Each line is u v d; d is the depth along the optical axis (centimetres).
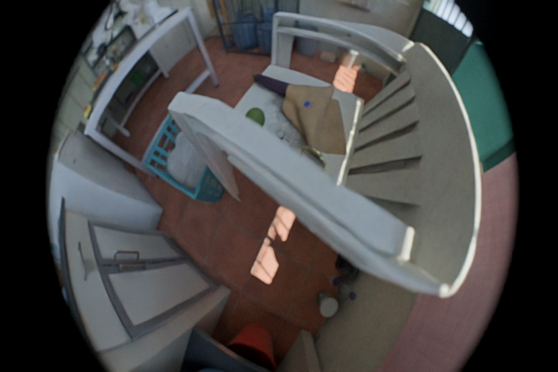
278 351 62.5
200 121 18.5
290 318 68.8
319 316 68.3
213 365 28.4
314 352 47.3
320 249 78.4
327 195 14.9
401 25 49.0
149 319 19.8
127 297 18.5
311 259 77.2
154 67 137.2
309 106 36.5
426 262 10.3
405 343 12.4
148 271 36.6
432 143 14.3
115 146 44.9
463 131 7.1
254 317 69.2
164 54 114.5
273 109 43.5
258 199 86.4
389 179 22.9
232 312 69.9
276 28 35.4
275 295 72.7
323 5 75.2
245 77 114.9
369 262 9.1
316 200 14.9
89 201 22.2
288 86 40.3
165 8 31.1
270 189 19.6
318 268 75.8
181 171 72.2
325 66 117.2
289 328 67.0
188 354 28.8
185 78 125.5
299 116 38.1
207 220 84.1
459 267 5.1
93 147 43.4
